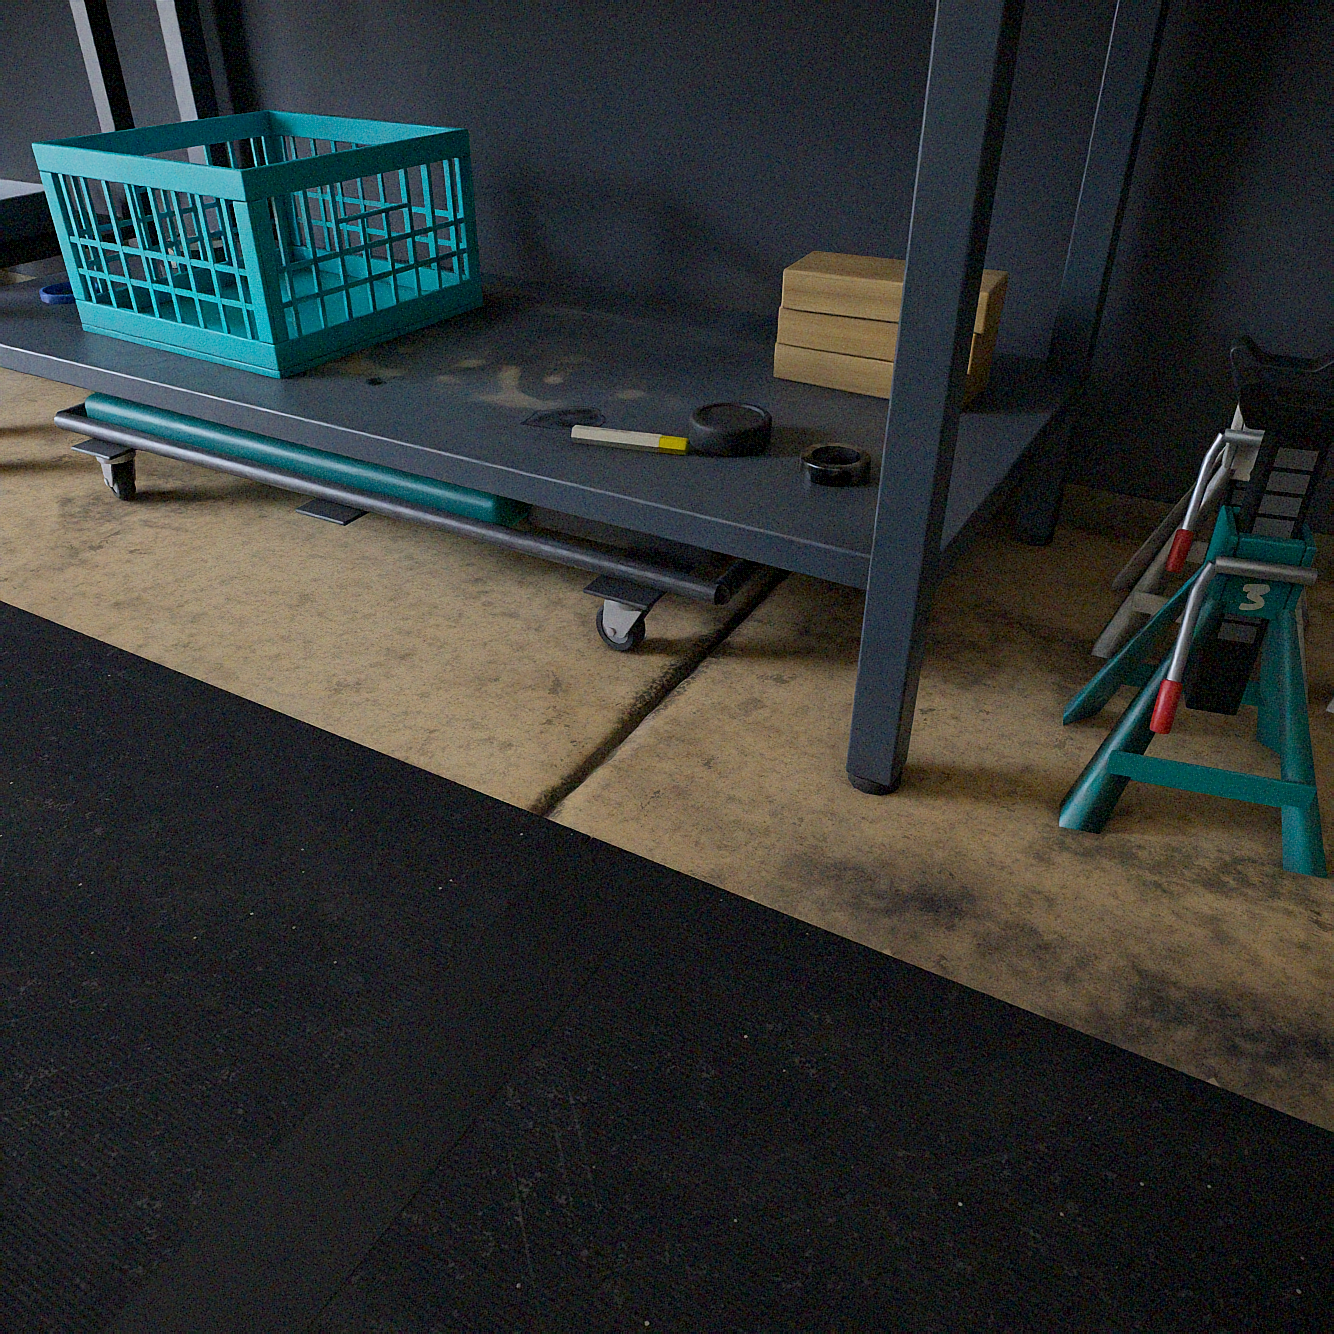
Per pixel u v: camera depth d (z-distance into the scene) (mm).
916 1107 660
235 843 853
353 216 1177
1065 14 1084
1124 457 1256
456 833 863
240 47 1602
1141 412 1224
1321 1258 585
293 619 1142
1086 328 1140
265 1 1543
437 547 1278
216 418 1131
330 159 1130
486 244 1551
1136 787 916
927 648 1095
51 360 1226
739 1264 582
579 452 993
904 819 882
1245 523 781
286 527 1321
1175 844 858
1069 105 1119
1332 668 1065
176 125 1319
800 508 895
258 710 1001
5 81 1883
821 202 1290
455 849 848
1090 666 1068
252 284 1112
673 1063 686
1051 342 1165
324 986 737
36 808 888
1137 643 904
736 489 926
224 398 1112
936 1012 719
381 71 1503
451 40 1428
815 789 914
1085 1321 558
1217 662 840
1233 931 783
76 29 1576
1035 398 1109
